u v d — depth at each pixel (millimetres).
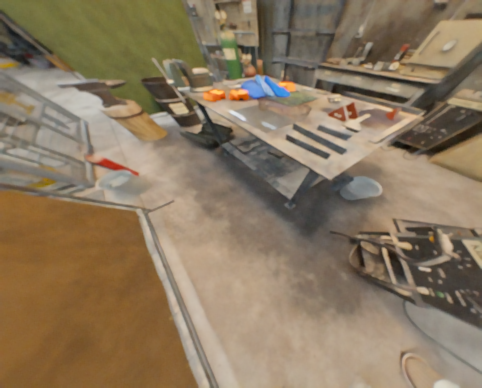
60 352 342
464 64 1199
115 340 430
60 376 320
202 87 933
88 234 609
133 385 393
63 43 1228
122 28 1334
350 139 513
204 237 1007
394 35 1358
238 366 624
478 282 382
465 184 1404
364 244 879
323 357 645
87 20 1208
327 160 427
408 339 688
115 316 470
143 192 1265
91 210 708
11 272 378
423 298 499
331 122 606
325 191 1313
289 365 628
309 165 410
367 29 1456
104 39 1329
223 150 1589
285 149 463
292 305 766
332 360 640
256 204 1203
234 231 1040
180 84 772
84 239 581
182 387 471
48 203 575
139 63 1578
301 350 658
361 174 1478
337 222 1102
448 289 439
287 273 866
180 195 1256
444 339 689
